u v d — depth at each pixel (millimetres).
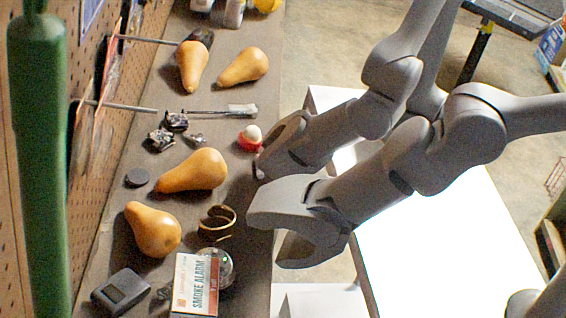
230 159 1140
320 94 1358
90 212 874
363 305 1697
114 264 914
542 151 3053
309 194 789
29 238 342
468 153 644
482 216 1172
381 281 1001
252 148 1162
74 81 632
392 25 3705
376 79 865
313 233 763
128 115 1101
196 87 1256
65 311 393
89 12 628
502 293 1034
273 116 1262
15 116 286
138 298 863
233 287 919
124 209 972
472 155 644
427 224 1124
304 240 828
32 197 319
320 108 1319
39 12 264
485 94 647
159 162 1095
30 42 258
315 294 1692
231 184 1093
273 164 1046
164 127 1167
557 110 617
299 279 2136
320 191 768
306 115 1015
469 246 1104
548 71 3588
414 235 1096
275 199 788
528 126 630
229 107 1228
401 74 848
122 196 1017
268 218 774
